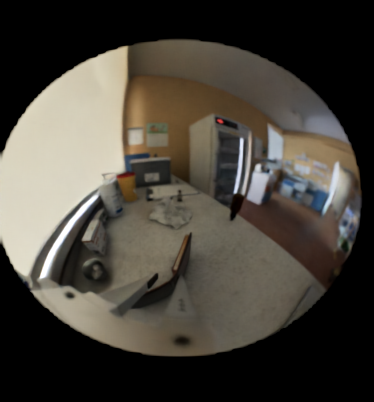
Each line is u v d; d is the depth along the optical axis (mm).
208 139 943
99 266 146
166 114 1081
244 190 2331
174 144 1361
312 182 1373
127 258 201
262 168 1883
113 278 138
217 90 930
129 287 56
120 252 216
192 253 226
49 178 111
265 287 91
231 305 79
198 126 1025
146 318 59
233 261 187
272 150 2911
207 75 532
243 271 153
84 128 219
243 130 885
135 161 664
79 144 222
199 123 982
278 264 133
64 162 163
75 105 93
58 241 111
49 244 76
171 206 422
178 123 1205
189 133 1332
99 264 154
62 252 99
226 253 214
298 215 1381
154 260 205
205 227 322
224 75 436
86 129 236
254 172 2006
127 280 142
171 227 328
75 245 172
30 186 52
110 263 176
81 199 263
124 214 399
